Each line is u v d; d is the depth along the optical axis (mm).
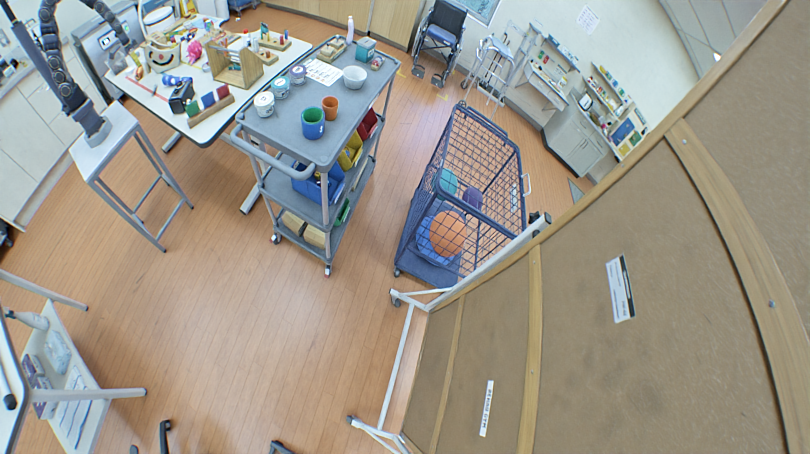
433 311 1144
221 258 1109
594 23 1935
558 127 2955
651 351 167
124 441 383
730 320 76
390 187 1792
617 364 212
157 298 815
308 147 657
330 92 806
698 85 138
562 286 396
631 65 1978
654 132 229
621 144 2754
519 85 2992
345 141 718
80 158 338
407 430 835
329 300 1272
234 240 1190
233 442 716
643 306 202
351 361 1161
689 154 159
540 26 2349
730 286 84
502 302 603
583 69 2448
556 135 2972
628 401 171
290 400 946
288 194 945
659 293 181
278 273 1224
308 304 1217
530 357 402
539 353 382
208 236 1121
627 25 1680
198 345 847
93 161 376
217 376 831
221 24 1033
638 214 251
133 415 478
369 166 1616
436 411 692
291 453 791
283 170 582
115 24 292
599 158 2836
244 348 965
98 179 509
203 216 1154
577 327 319
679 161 180
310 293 1249
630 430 149
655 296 187
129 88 557
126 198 893
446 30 2663
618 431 164
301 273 1279
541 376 355
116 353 544
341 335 1208
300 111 713
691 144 156
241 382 879
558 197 2741
